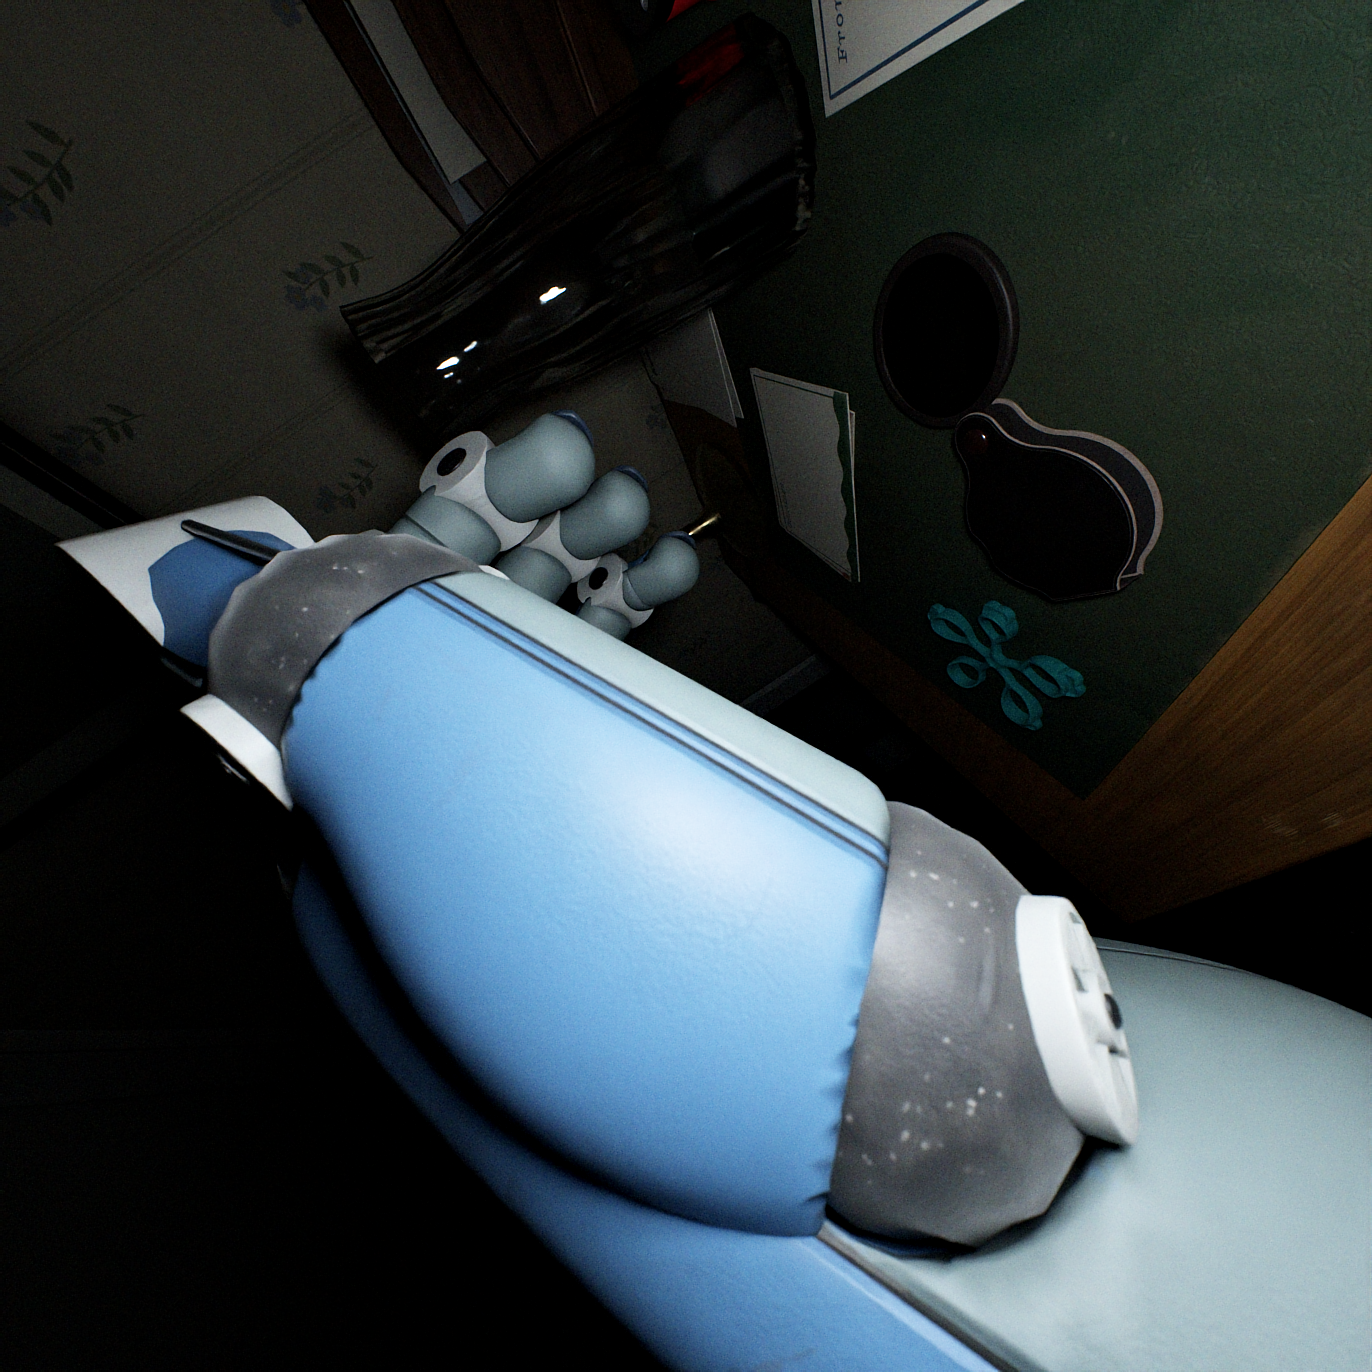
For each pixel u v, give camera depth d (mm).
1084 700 217
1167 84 92
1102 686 202
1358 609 114
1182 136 95
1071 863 315
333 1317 1012
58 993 760
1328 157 81
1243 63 83
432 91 282
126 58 283
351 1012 56
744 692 1031
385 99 300
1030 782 303
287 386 417
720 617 847
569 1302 1474
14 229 305
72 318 341
